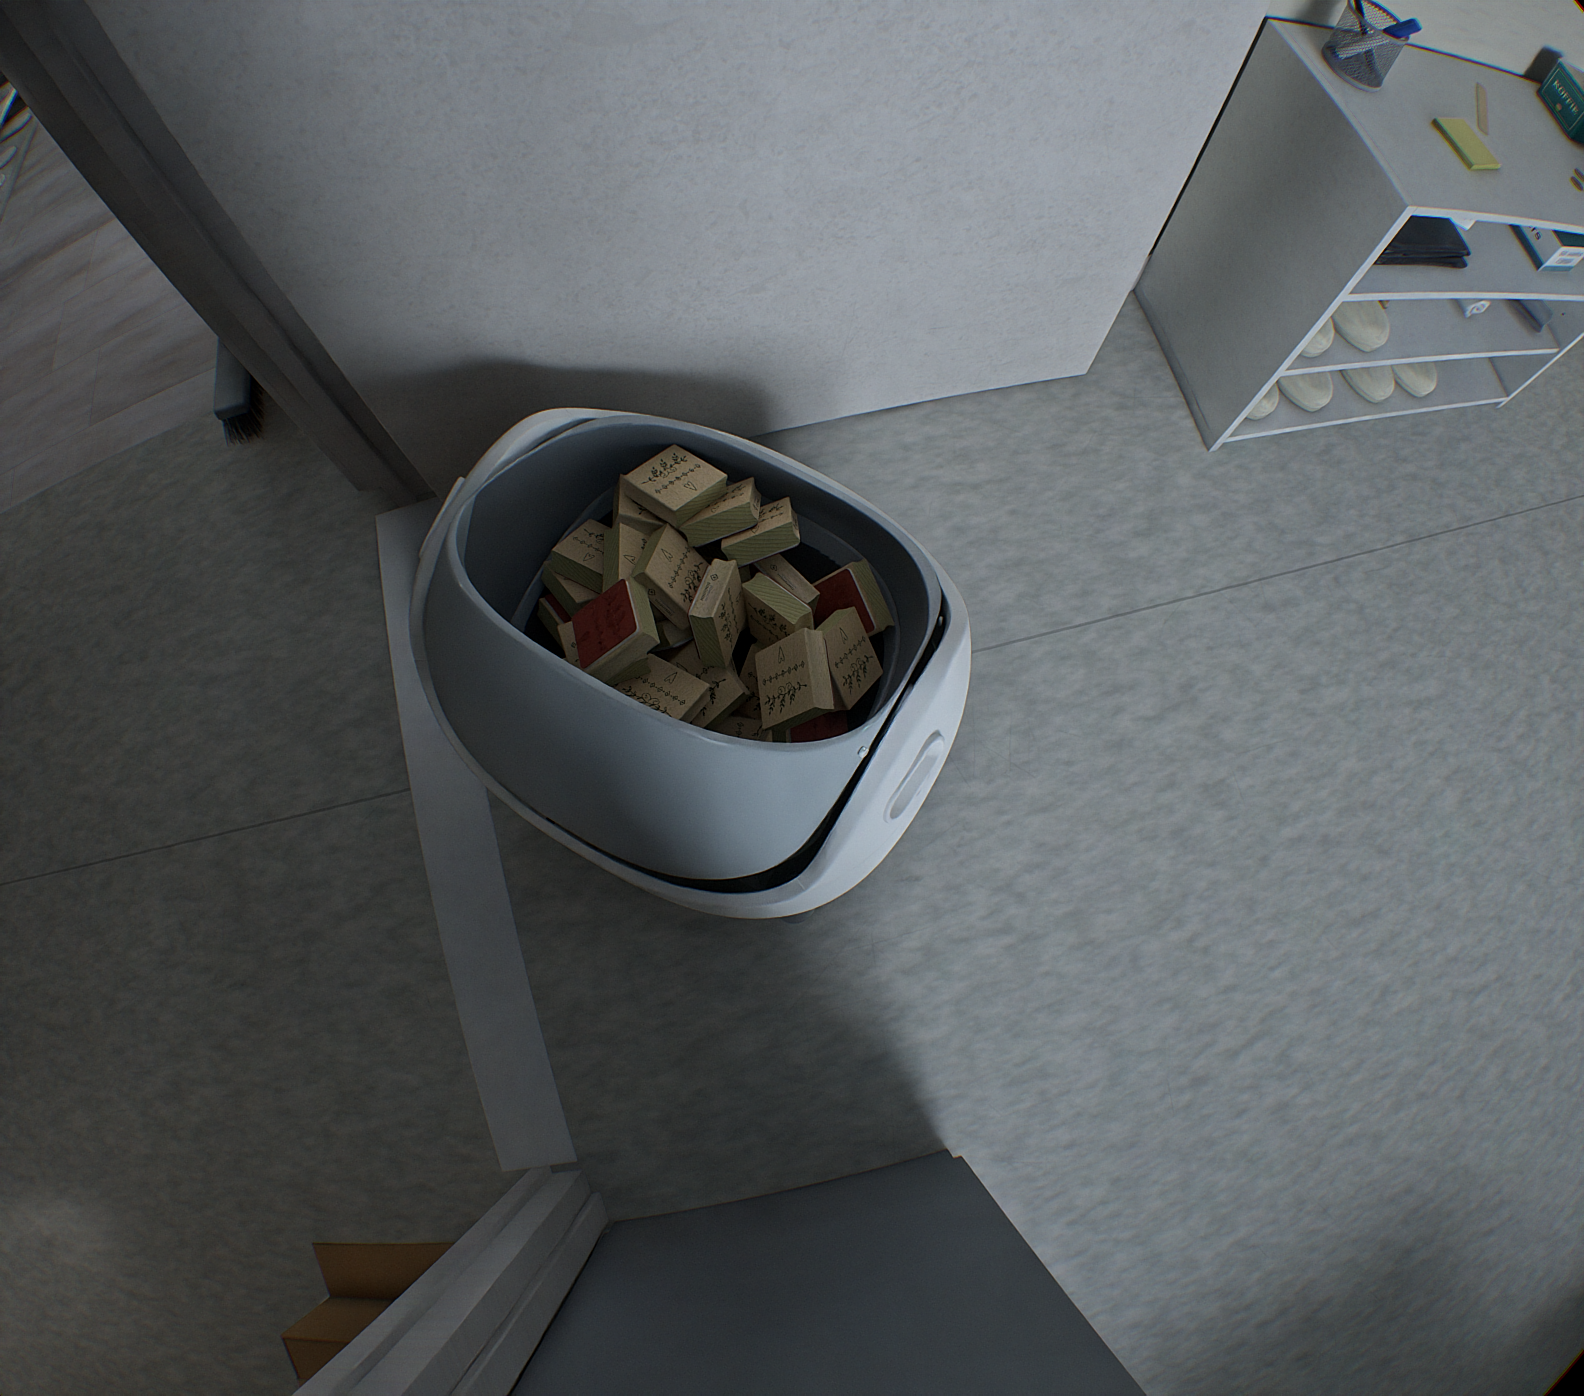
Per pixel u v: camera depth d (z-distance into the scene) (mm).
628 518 962
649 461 977
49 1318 970
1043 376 1303
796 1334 639
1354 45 710
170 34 417
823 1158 1091
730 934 1158
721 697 958
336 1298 1023
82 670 1243
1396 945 1131
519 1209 922
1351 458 1304
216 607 1262
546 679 679
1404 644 1233
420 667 880
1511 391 1276
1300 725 1208
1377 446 1310
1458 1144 1049
